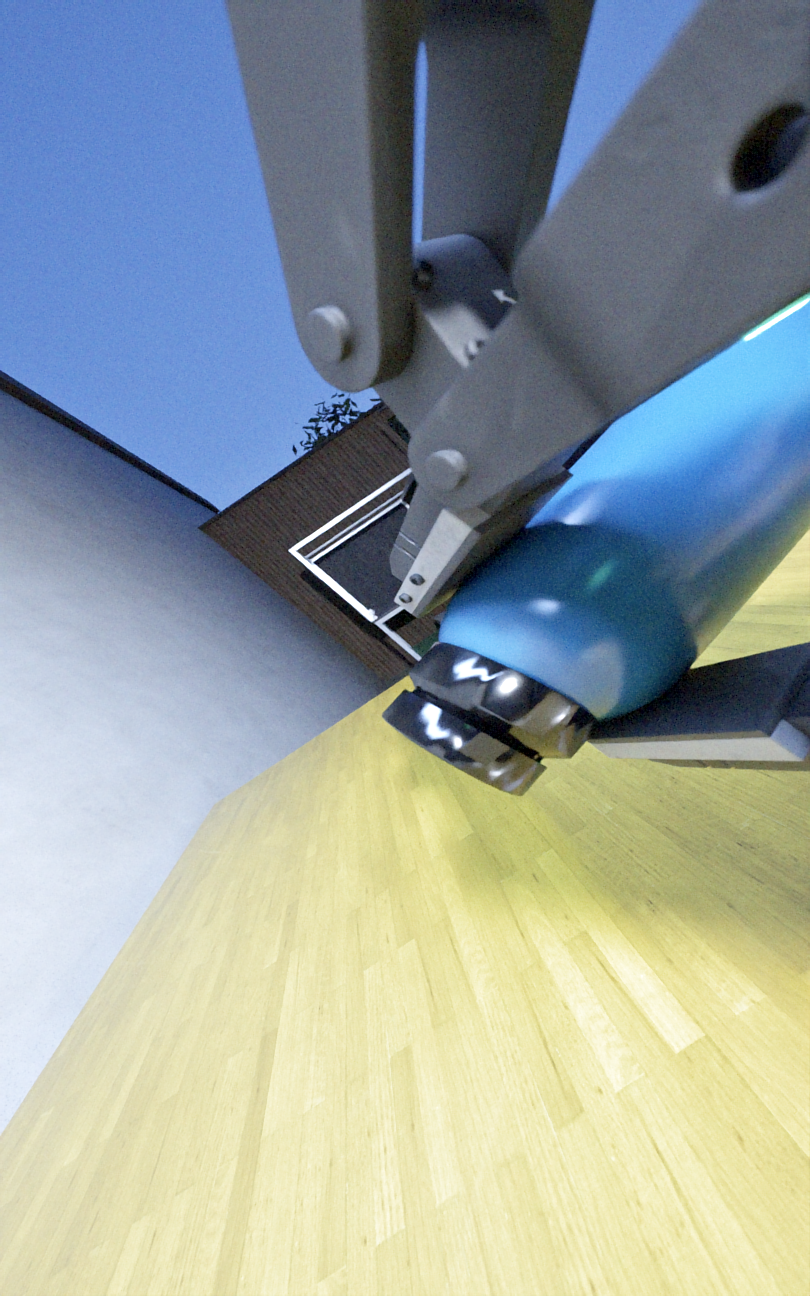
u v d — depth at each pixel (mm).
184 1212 175
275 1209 157
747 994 133
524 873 224
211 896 425
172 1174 192
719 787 202
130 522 2154
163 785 750
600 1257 107
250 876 413
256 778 738
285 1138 177
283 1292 135
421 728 66
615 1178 116
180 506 4115
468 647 68
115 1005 350
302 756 688
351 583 3907
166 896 497
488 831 269
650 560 59
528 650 61
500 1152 134
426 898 250
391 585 3956
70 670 828
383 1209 139
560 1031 153
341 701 2246
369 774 462
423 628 4257
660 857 188
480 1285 114
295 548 2744
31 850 500
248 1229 156
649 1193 111
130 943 440
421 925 234
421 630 4260
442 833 295
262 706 1390
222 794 851
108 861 558
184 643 1354
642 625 58
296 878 358
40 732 652
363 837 353
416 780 386
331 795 473
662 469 63
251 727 1200
